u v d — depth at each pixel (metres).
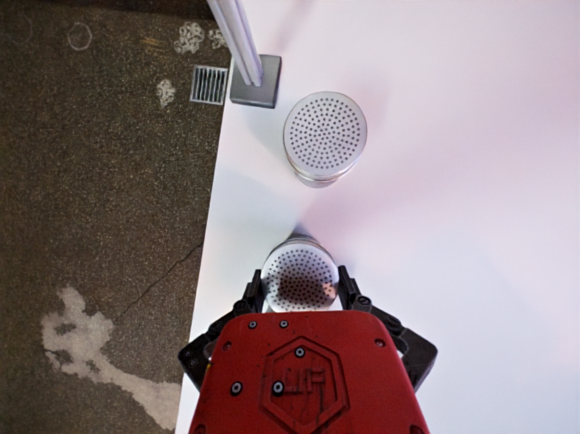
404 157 0.247
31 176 1.262
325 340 0.105
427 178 0.246
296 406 0.080
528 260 0.240
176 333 1.227
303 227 0.264
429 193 0.247
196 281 1.196
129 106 1.176
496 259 0.244
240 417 0.078
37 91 1.226
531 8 0.226
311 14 0.248
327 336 0.107
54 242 1.272
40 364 1.331
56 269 1.281
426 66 0.239
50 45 1.201
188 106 1.142
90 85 1.191
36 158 1.251
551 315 0.241
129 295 1.243
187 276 1.200
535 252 0.239
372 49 0.244
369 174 0.252
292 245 0.170
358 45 0.245
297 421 0.076
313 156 0.165
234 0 0.161
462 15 0.233
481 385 0.253
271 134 0.261
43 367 1.330
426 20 0.237
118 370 1.279
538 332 0.244
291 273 0.172
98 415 1.311
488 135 0.237
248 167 0.266
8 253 1.308
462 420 0.258
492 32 0.231
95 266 1.254
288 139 0.166
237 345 0.107
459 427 0.259
